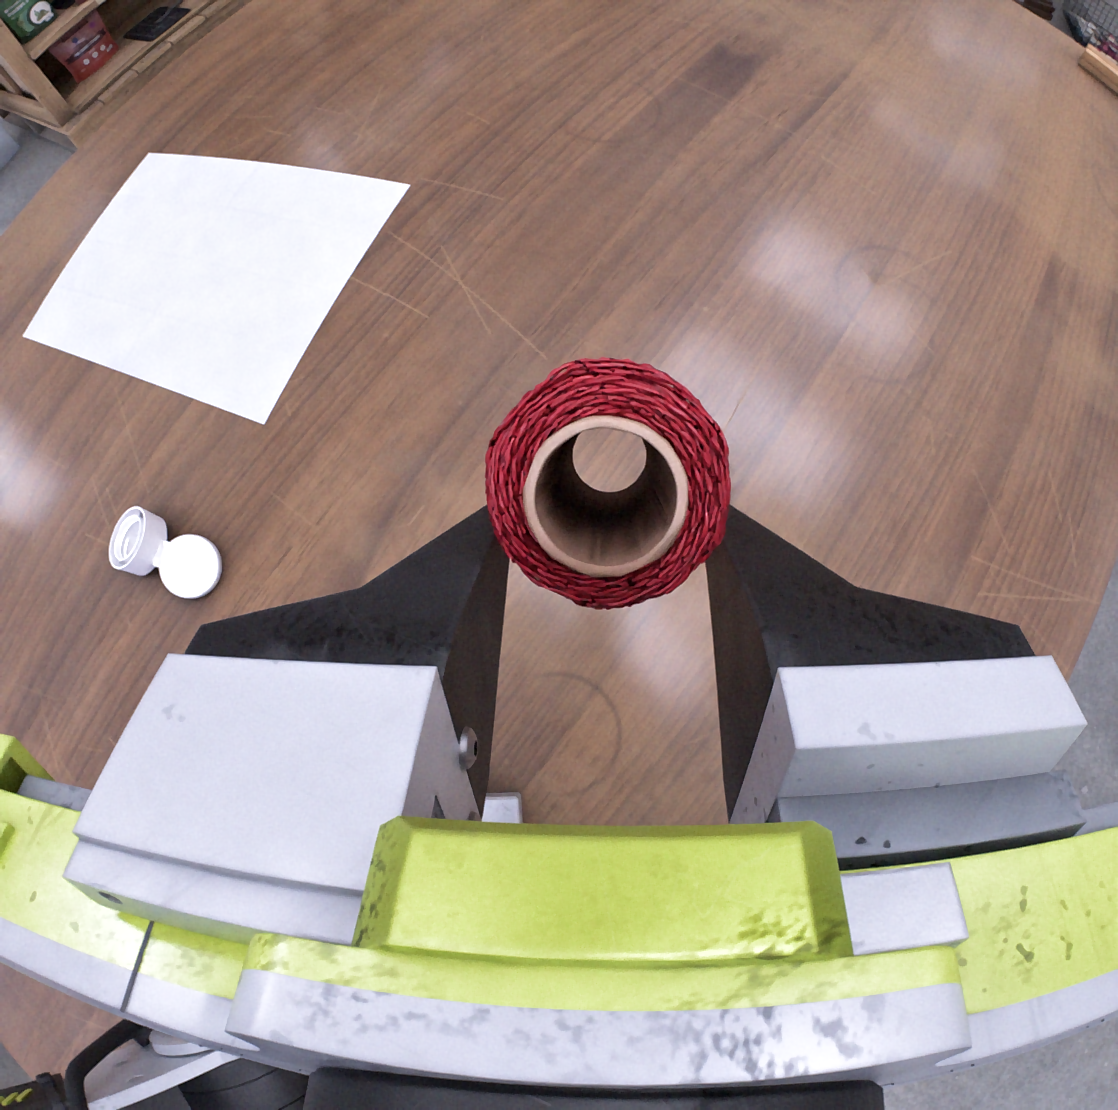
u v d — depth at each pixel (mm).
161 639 366
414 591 92
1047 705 60
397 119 442
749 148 412
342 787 61
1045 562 335
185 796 60
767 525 353
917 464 354
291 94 463
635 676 342
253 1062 156
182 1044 151
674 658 342
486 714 102
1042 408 355
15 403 418
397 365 391
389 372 391
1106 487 340
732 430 366
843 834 63
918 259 384
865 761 62
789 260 388
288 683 72
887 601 82
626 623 348
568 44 450
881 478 354
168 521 382
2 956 52
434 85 449
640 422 90
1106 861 54
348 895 53
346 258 413
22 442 409
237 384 399
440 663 77
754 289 385
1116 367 357
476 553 104
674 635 345
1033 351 364
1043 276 376
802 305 381
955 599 336
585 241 401
